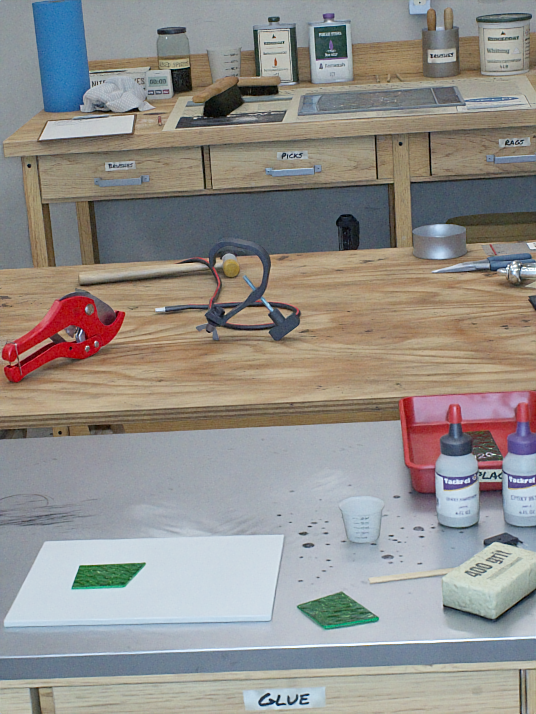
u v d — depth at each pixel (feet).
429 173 11.933
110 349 6.870
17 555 4.974
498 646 4.239
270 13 14.037
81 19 13.085
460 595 4.374
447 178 11.937
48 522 5.214
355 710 4.421
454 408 4.869
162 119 12.398
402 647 4.254
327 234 14.639
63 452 5.847
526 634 4.240
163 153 11.923
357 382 6.199
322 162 11.886
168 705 4.445
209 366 6.534
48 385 6.436
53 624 4.481
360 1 13.967
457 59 13.661
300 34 14.082
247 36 14.110
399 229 12.065
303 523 5.061
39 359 6.565
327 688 4.403
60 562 4.853
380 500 4.930
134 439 5.929
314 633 4.330
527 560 4.471
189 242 14.727
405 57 13.990
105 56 14.226
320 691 4.405
